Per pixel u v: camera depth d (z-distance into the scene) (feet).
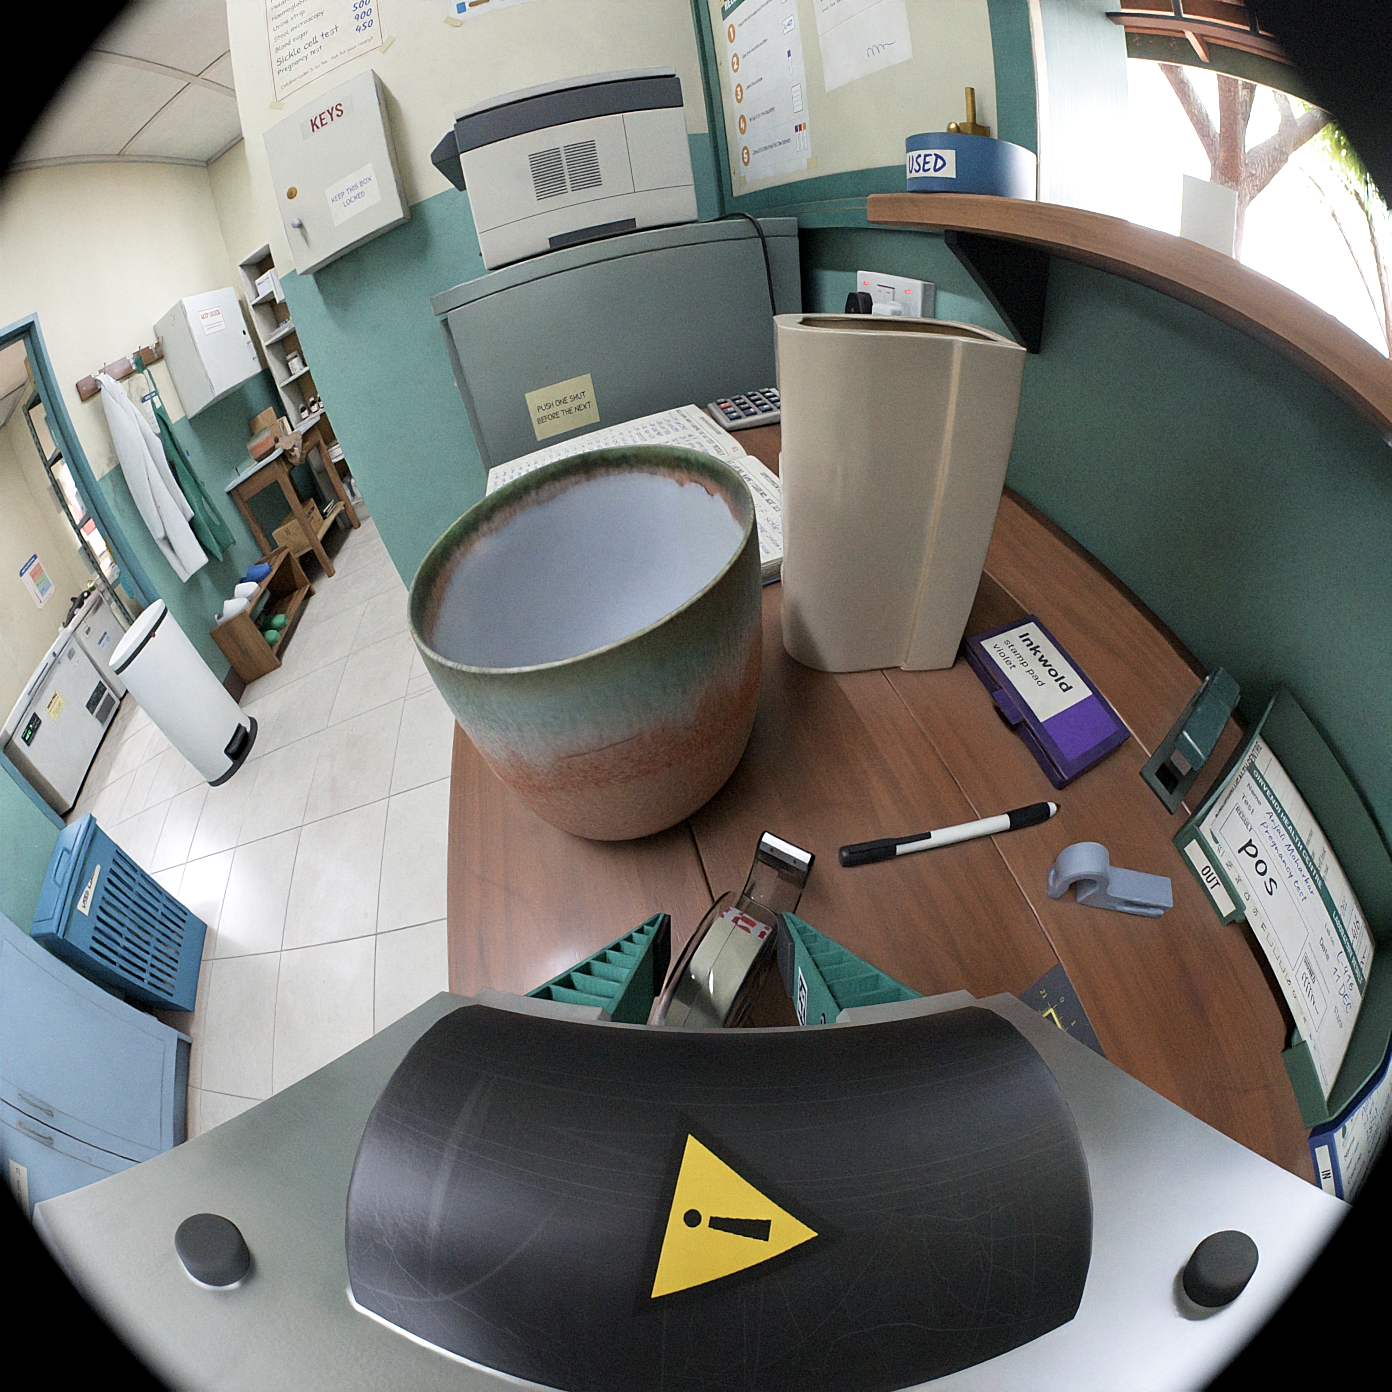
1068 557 1.153
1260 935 0.353
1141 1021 0.420
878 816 0.776
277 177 1.474
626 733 0.524
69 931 1.260
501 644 0.868
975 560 0.765
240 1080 2.144
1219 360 0.523
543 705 0.477
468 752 1.003
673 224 1.925
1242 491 0.585
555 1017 0.197
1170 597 0.917
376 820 3.906
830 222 1.697
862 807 0.793
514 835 0.853
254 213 4.616
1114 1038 0.426
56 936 1.096
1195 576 0.810
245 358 5.337
